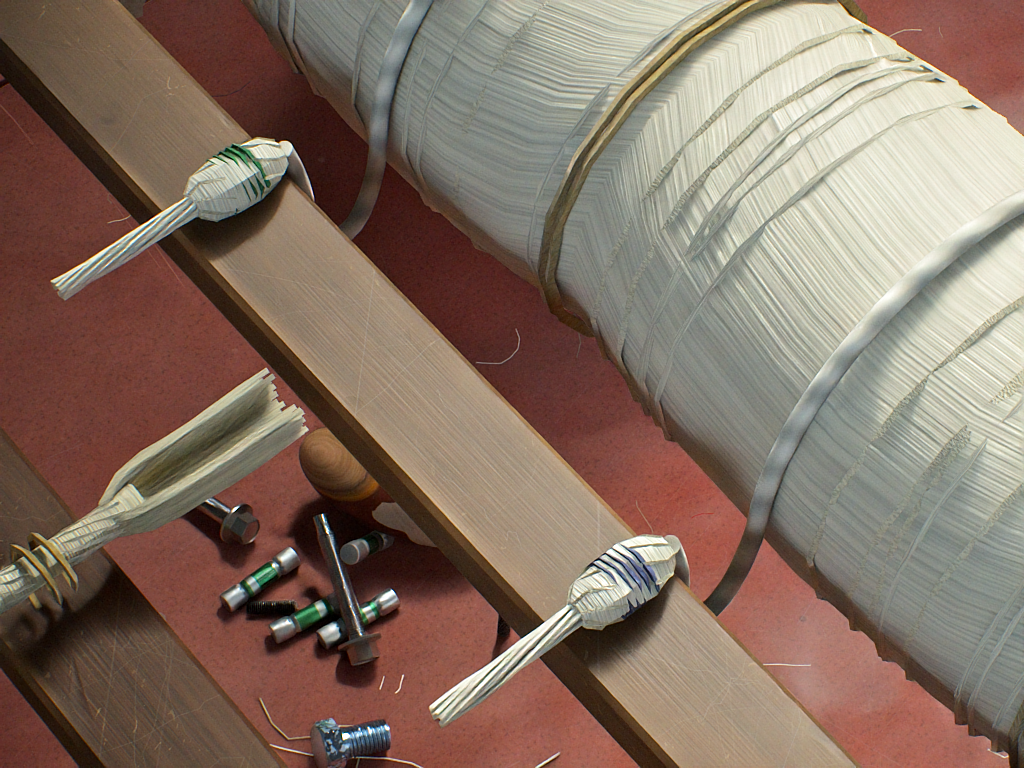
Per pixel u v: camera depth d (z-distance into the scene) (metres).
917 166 0.739
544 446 0.750
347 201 1.784
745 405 0.745
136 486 0.733
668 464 1.673
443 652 1.597
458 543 0.735
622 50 0.772
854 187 0.736
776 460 0.732
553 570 0.728
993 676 0.713
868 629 0.755
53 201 1.780
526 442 0.750
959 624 0.711
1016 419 0.700
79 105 0.816
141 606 0.730
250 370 1.708
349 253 0.786
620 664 0.712
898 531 0.715
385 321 0.773
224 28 1.866
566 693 1.583
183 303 1.736
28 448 1.673
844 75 0.763
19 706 1.574
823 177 0.740
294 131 1.816
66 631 0.726
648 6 0.774
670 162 0.758
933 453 0.708
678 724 0.702
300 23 0.843
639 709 0.705
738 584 0.772
